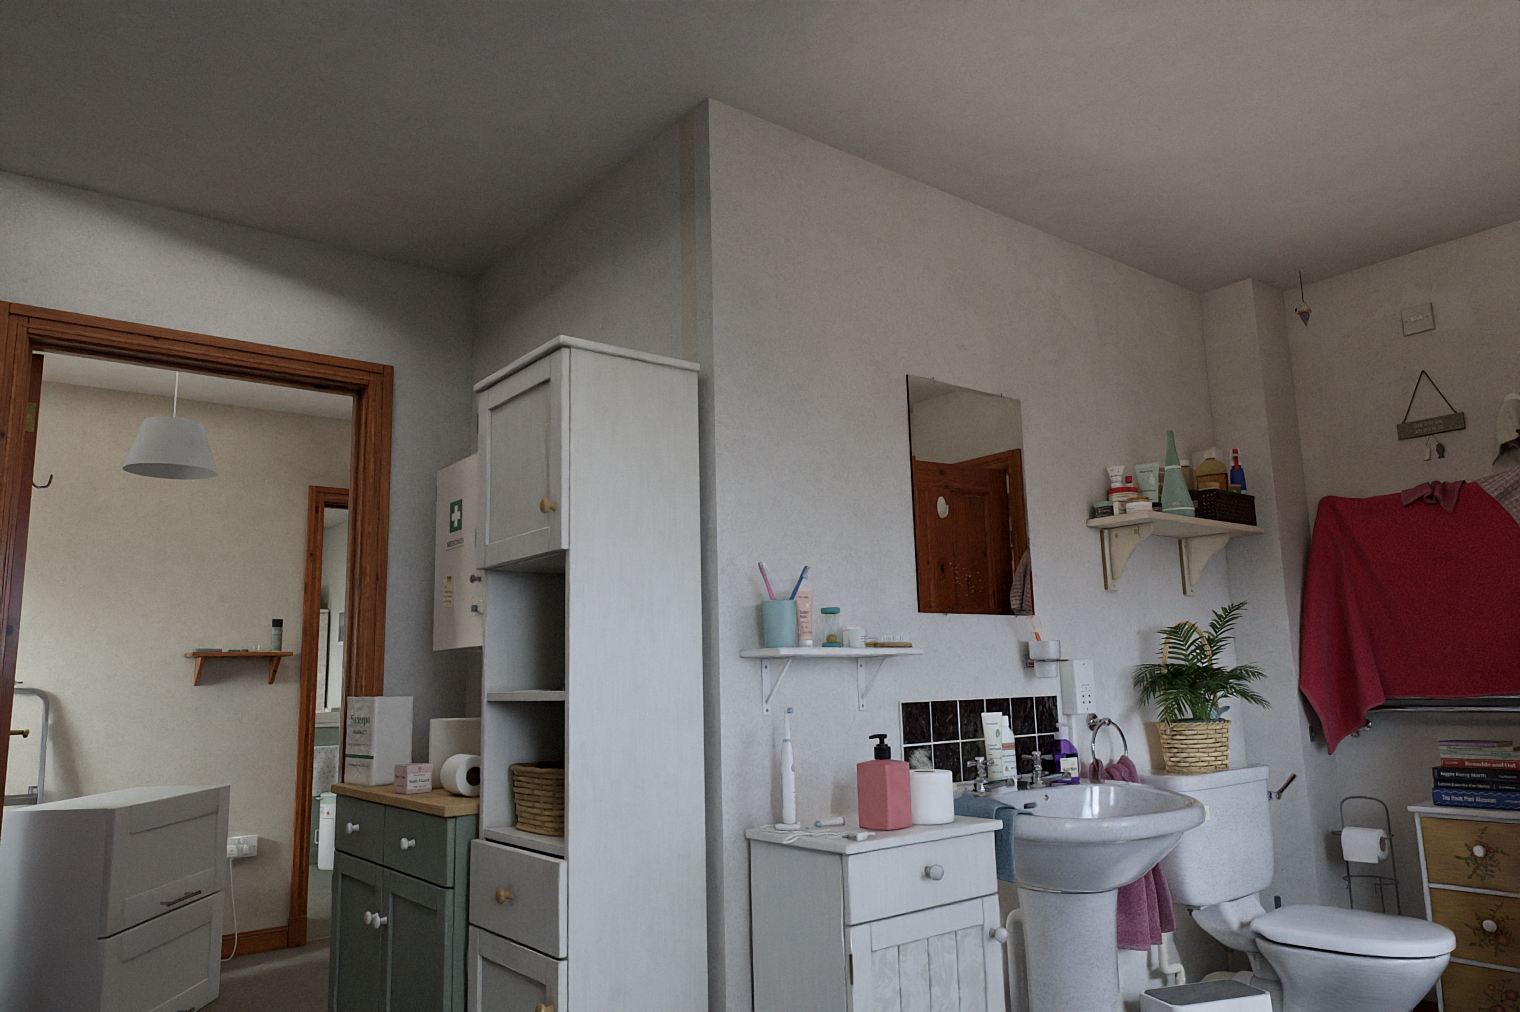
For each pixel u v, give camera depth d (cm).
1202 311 363.8
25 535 262.0
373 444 305.6
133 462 362.2
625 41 213.7
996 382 285.7
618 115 241.4
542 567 227.0
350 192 275.1
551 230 293.3
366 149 253.5
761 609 223.2
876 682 241.2
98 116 236.2
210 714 449.8
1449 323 323.5
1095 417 313.5
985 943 207.0
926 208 277.7
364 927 258.8
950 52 220.4
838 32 212.6
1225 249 327.3
